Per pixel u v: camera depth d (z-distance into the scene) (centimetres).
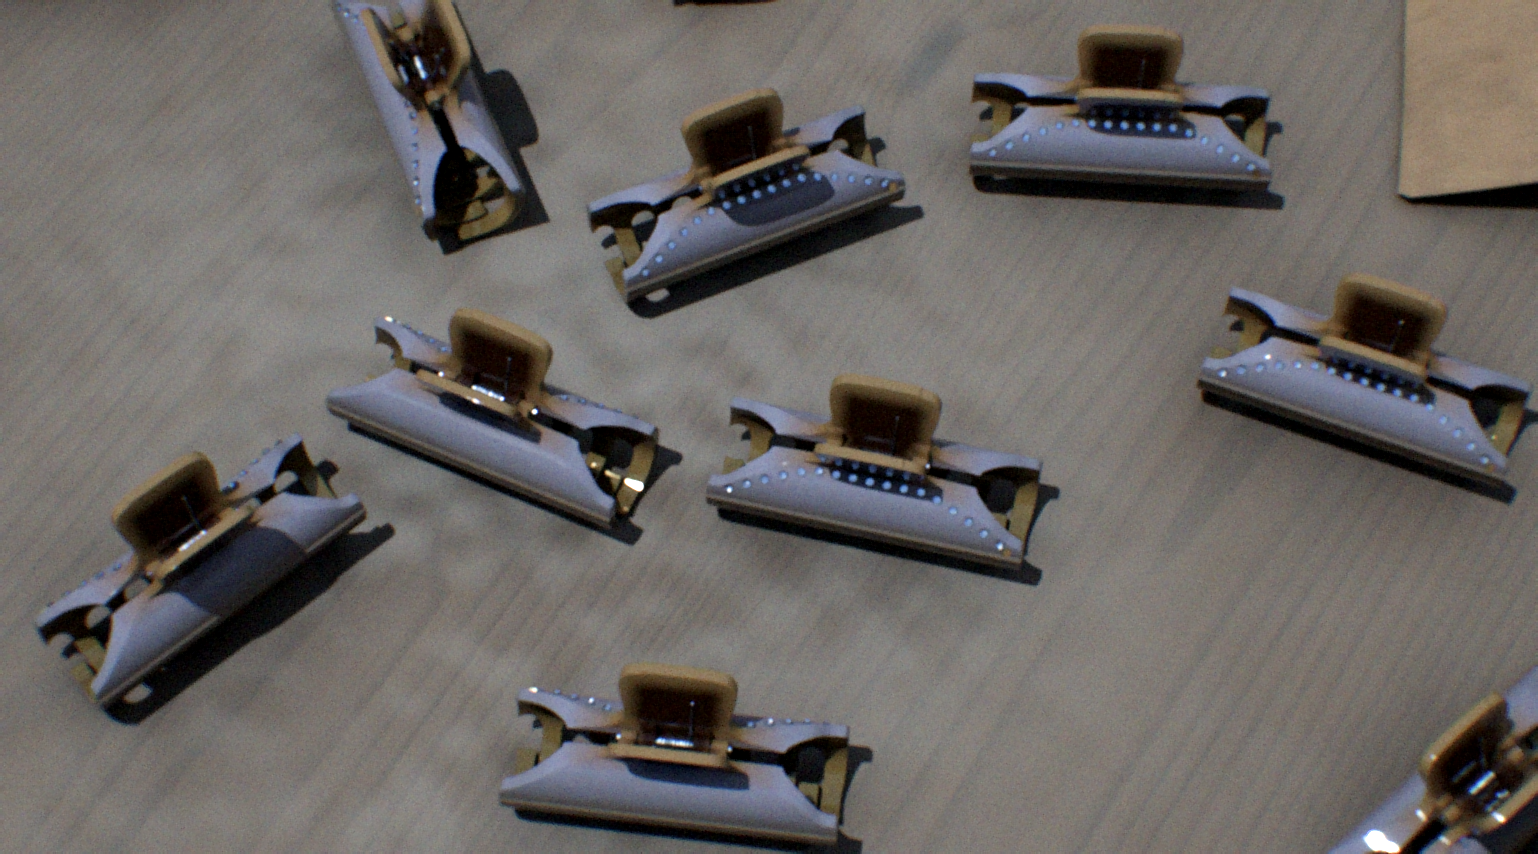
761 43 91.2
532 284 86.7
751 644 80.9
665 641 80.9
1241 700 80.1
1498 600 81.6
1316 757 79.2
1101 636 81.0
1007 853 77.8
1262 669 80.5
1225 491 83.3
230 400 84.7
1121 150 86.1
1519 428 84.3
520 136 89.4
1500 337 85.9
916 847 77.9
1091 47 85.4
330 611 81.3
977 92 88.4
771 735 76.3
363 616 81.3
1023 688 80.2
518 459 80.8
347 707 79.9
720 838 78.0
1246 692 80.2
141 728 79.6
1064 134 86.1
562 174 88.7
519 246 87.4
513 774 78.5
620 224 86.5
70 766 79.0
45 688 80.1
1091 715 79.8
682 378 85.1
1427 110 88.8
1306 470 83.6
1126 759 79.2
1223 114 88.4
